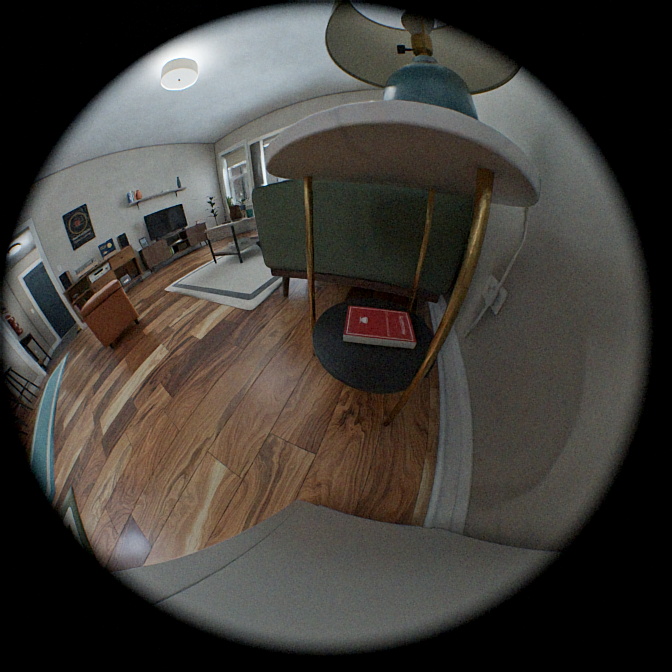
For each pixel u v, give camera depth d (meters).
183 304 1.013
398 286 0.638
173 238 2.489
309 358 0.620
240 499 0.258
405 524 0.201
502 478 0.110
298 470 0.336
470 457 0.219
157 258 2.041
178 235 2.577
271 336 0.716
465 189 0.165
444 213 0.372
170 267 2.169
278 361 0.612
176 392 0.485
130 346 0.676
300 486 0.303
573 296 0.067
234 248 1.599
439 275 0.511
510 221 0.202
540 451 0.070
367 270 0.617
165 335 0.749
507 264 0.240
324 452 0.373
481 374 0.305
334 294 0.961
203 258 2.090
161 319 0.886
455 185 0.165
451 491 0.202
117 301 0.638
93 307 0.444
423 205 0.386
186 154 1.686
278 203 0.547
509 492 0.079
